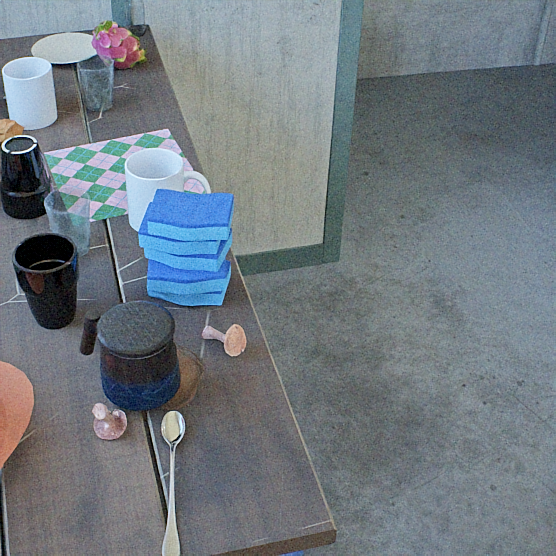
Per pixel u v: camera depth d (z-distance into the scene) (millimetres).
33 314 1113
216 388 1061
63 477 950
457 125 3024
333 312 2276
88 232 1281
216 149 2104
